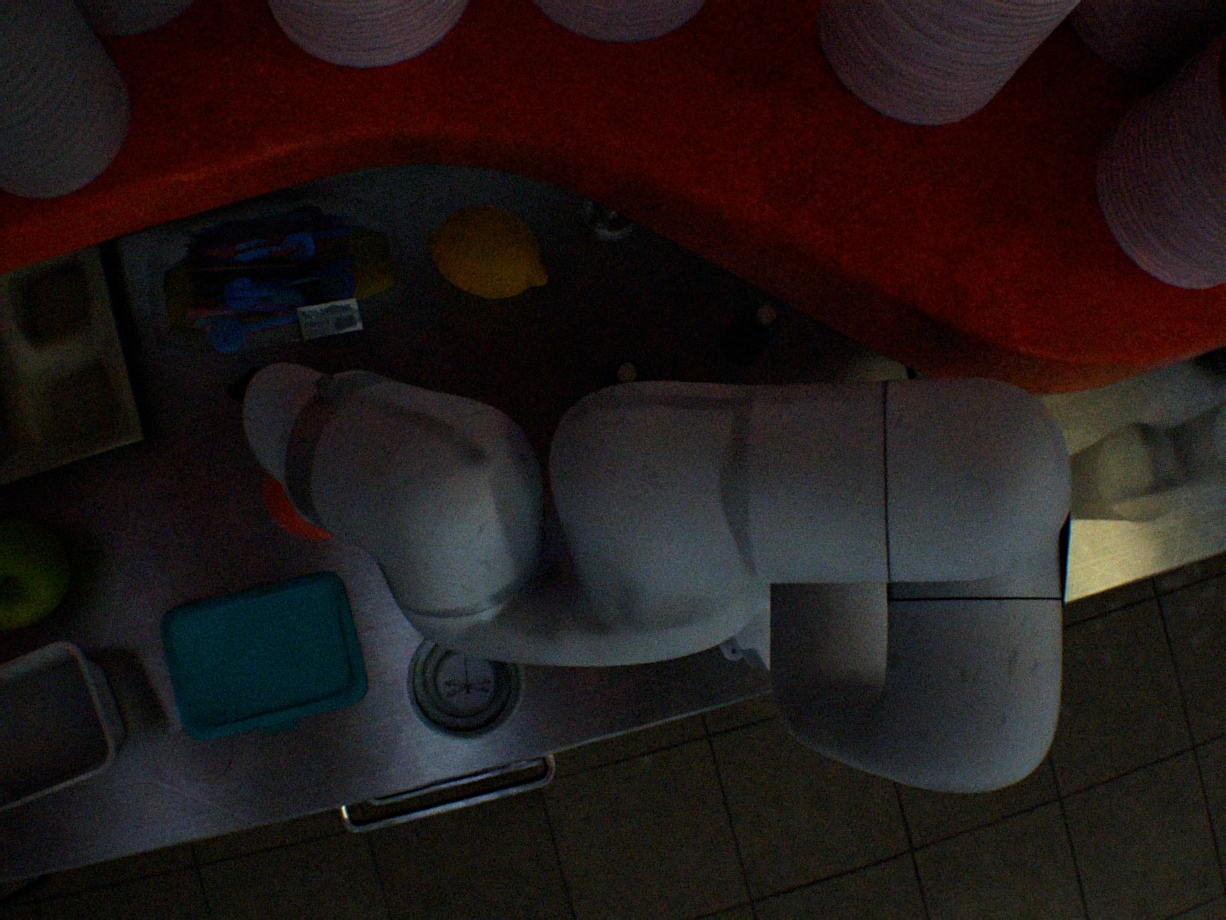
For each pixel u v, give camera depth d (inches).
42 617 32.24
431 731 34.97
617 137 19.03
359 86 18.71
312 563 35.34
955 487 14.96
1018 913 73.05
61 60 18.25
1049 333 19.33
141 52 18.41
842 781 73.19
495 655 19.07
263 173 19.00
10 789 33.16
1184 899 74.33
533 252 35.28
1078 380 21.04
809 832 72.49
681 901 71.04
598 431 16.49
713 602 17.32
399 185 37.39
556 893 70.33
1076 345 19.36
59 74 18.21
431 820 70.23
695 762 72.43
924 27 16.73
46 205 17.87
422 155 19.81
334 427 18.40
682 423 16.25
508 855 70.39
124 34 18.43
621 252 37.82
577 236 37.75
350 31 17.45
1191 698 76.49
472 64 18.96
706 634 17.73
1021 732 17.64
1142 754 75.52
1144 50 19.41
